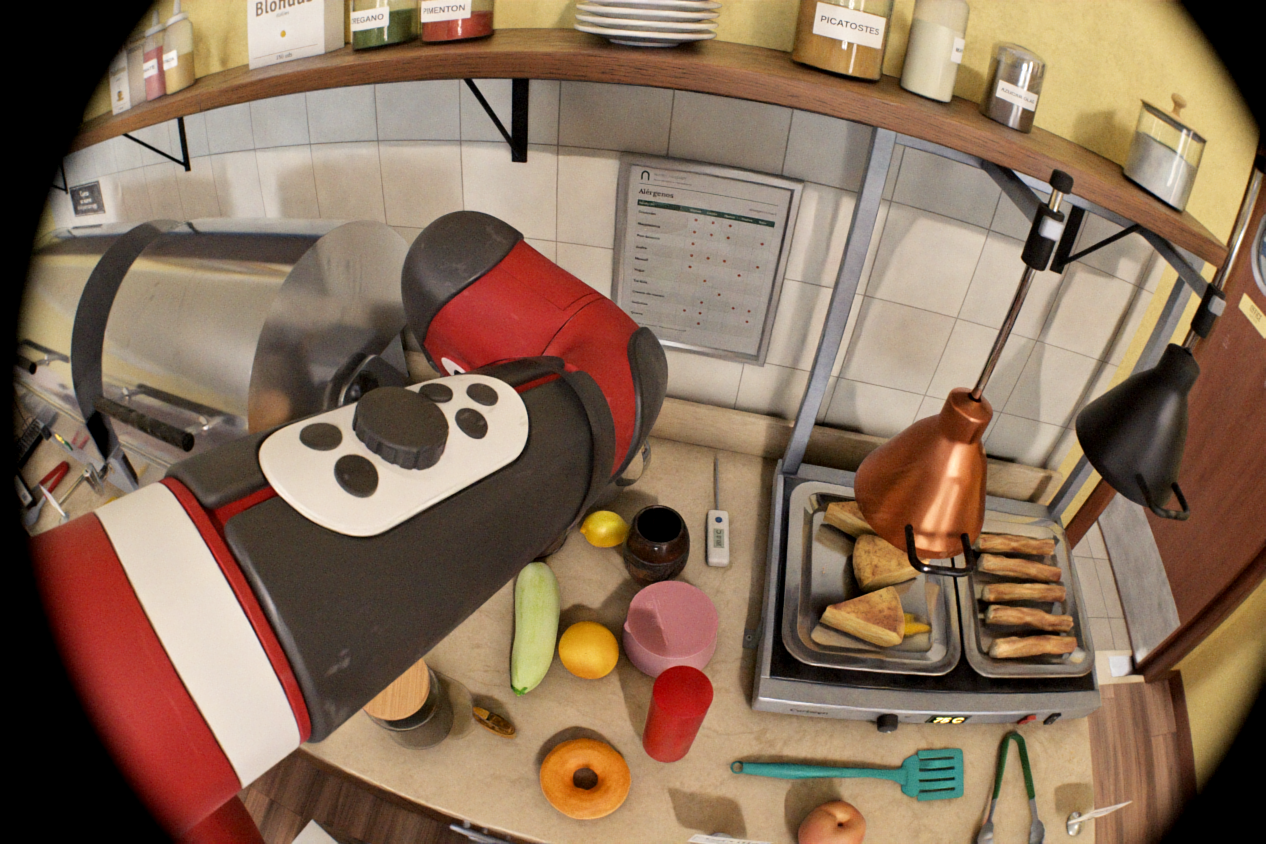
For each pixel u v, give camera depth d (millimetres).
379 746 579
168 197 871
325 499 138
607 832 546
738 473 985
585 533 834
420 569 157
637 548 743
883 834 548
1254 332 1190
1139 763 1255
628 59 457
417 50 499
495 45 499
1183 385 453
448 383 211
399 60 473
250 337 500
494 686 671
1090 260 694
